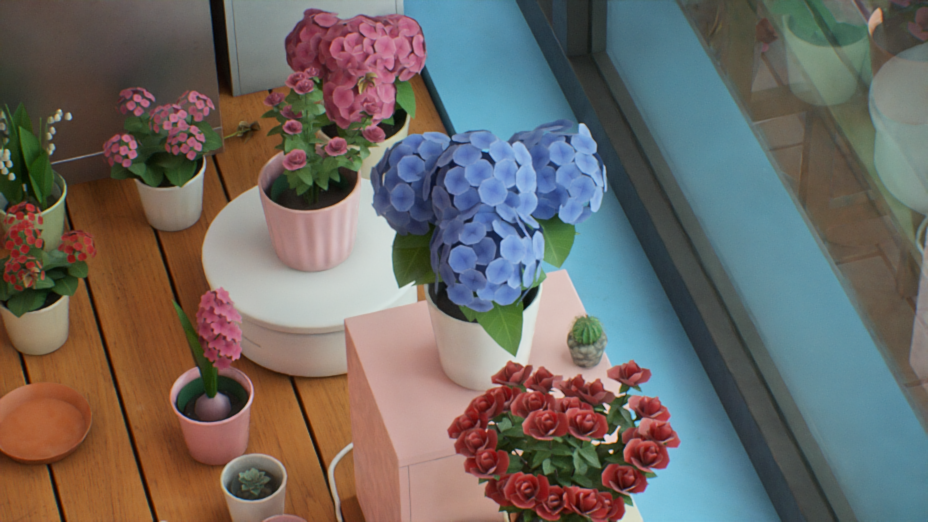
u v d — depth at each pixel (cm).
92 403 355.7
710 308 352.7
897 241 463.5
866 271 458.3
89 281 372.9
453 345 306.9
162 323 366.5
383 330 319.8
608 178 382.4
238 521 337.0
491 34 407.6
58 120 364.5
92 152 384.4
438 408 310.4
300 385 357.6
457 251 287.7
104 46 372.2
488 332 297.9
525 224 300.1
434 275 299.2
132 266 374.8
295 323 349.0
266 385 357.7
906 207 351.5
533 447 291.1
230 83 400.4
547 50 400.6
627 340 359.9
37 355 362.4
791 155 480.2
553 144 297.8
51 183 371.6
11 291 351.4
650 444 289.4
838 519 325.7
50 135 366.5
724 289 355.2
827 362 355.7
